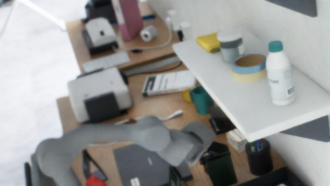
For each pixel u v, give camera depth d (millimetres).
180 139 1295
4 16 6525
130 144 2026
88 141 1181
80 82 2380
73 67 4803
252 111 1304
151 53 2733
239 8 1781
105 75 2411
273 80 1276
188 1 2432
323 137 1412
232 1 1827
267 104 1325
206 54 1639
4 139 3809
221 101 1368
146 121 1260
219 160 1749
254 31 1716
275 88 1286
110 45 2827
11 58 5216
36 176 1666
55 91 4407
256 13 1644
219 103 1380
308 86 1380
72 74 4668
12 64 5071
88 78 2407
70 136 1155
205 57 1621
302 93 1351
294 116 1260
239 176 1810
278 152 1906
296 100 1324
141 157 1939
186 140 1301
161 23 3108
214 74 1510
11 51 5391
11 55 5289
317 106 1287
